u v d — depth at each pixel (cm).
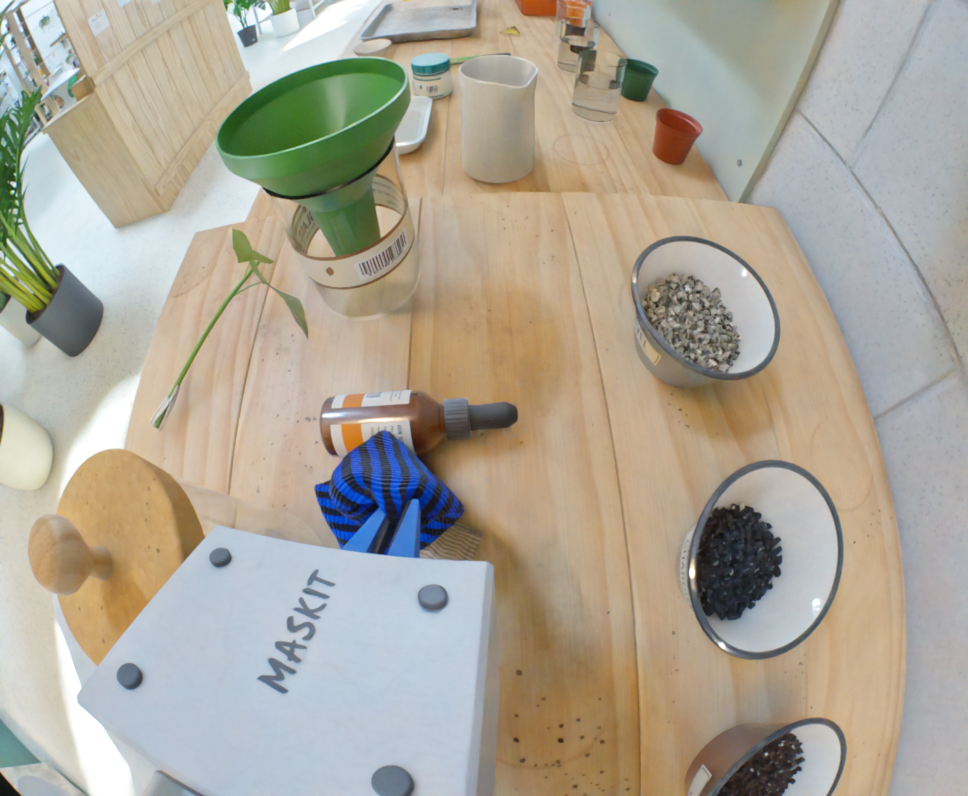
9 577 65.1
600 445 23.4
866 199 23.3
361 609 6.6
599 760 13.9
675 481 22.2
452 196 33.6
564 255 30.4
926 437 18.2
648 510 21.4
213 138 205.5
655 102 55.9
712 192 44.4
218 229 32.6
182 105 165.0
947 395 16.4
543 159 45.9
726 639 13.4
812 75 25.3
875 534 19.0
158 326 27.2
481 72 37.7
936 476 16.6
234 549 7.7
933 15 9.2
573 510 21.5
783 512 18.3
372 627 6.2
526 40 68.5
